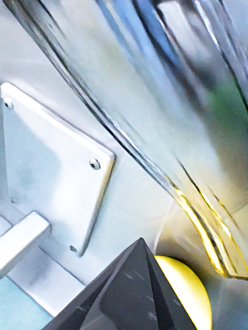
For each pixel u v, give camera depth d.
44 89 0.226
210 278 0.237
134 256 0.085
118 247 0.292
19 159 0.289
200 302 0.200
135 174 0.220
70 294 0.383
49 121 0.228
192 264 0.240
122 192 0.241
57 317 0.073
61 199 0.284
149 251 0.101
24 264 0.393
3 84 0.241
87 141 0.219
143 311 0.062
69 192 0.269
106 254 0.314
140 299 0.066
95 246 0.318
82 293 0.081
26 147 0.269
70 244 0.329
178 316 0.075
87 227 0.286
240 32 0.130
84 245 0.315
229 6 0.127
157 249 0.257
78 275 0.392
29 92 0.239
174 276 0.206
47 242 0.390
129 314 0.057
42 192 0.299
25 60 0.220
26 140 0.262
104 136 0.217
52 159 0.255
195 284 0.211
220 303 0.248
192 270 0.245
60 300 0.373
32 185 0.303
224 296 0.240
